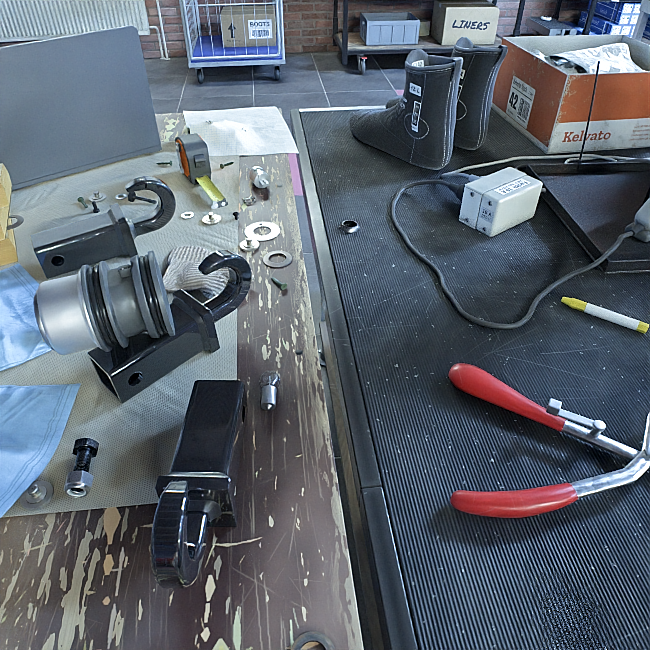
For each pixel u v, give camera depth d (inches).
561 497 18.64
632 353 25.44
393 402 23.11
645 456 19.98
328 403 62.78
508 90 47.09
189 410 19.54
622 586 17.17
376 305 28.09
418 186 38.28
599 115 41.29
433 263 31.02
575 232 32.20
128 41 35.85
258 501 19.09
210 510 17.21
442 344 25.87
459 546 18.24
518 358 25.16
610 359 25.13
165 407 22.25
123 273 20.37
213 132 41.58
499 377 24.24
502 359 25.11
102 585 16.78
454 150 43.09
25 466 19.62
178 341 22.90
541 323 27.07
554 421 21.65
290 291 28.33
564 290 29.15
